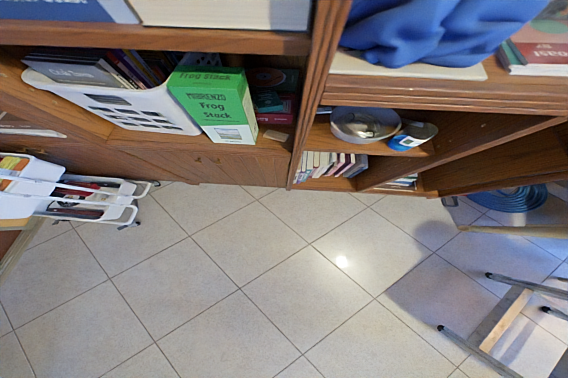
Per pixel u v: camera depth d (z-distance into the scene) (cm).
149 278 76.7
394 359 65.9
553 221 86.4
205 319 70.8
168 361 65.7
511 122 28.4
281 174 62.5
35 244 82.3
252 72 47.5
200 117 32.7
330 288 75.1
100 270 77.9
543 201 89.0
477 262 79.1
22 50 29.1
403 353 66.6
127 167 66.7
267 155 43.8
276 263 79.0
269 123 45.8
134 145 43.3
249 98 32.3
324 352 66.7
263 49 18.6
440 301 73.2
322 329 69.5
